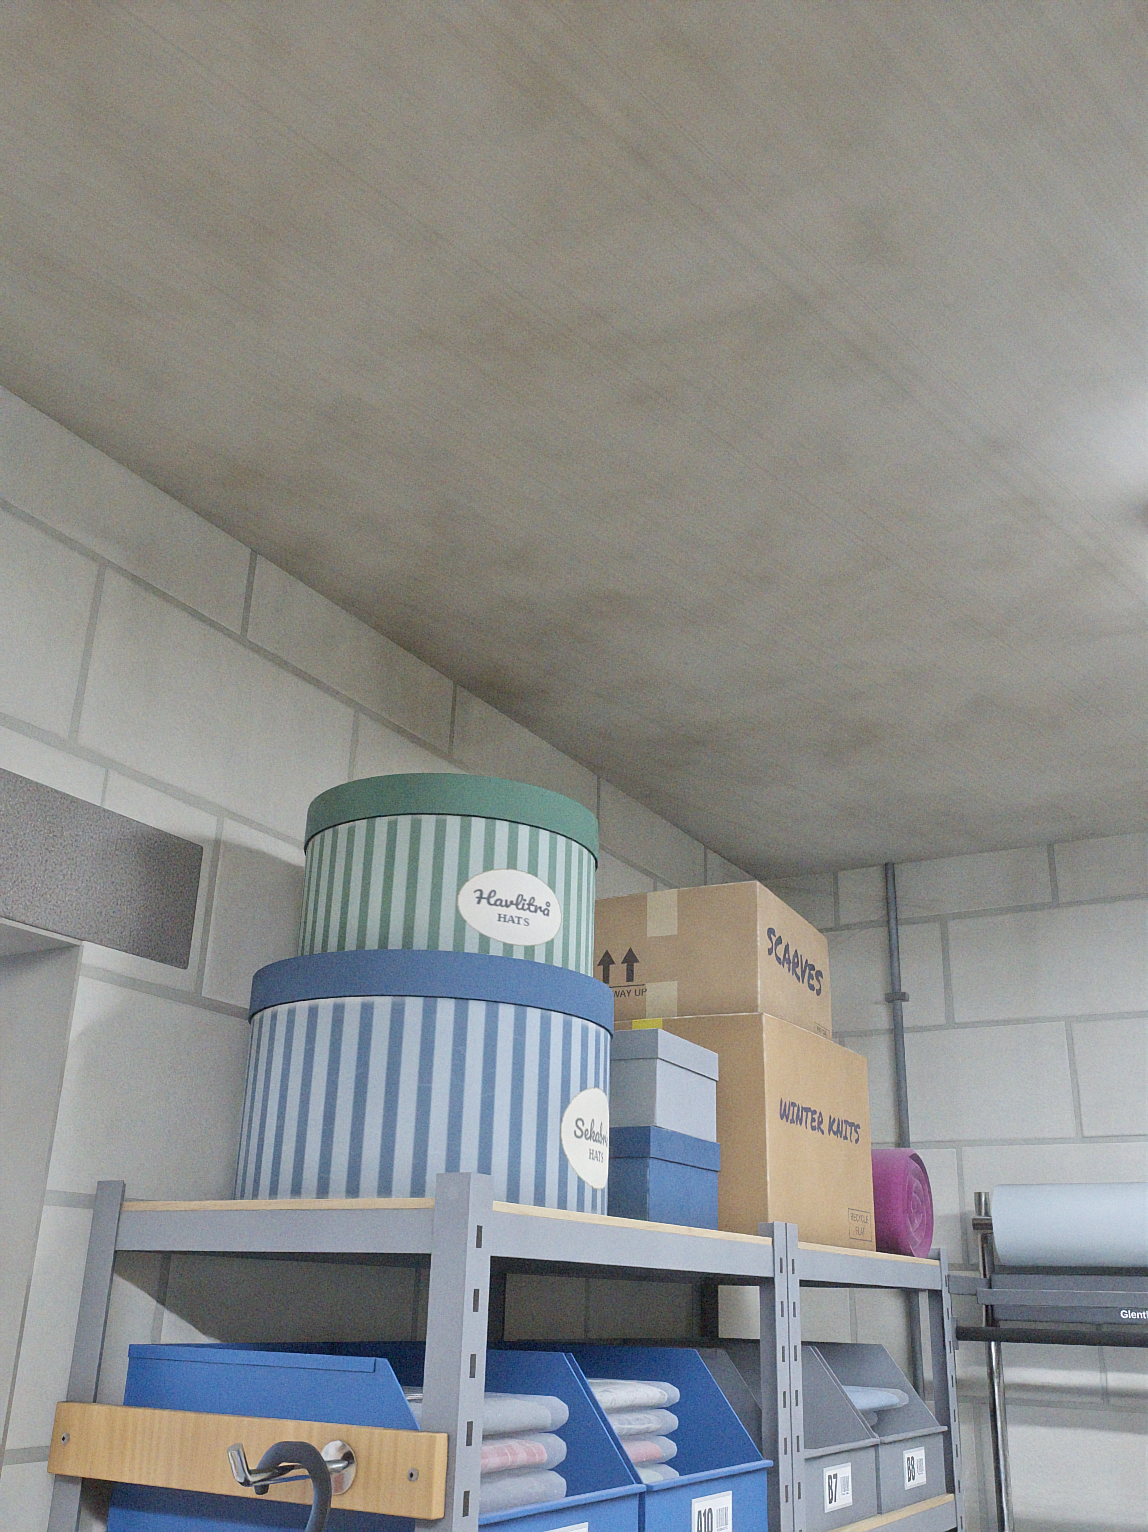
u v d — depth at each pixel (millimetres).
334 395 1458
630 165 1152
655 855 2643
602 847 2465
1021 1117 2636
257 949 1658
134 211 1217
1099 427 1473
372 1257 1714
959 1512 2145
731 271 1267
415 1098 1319
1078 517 1640
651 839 2639
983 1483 2469
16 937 1408
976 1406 2515
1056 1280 2412
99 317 1351
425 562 1783
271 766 1733
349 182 1178
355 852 1470
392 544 1743
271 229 1233
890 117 1098
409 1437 1103
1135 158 1130
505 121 1113
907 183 1162
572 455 1549
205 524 1699
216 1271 1524
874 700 2147
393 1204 1208
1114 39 1026
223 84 1086
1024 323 1322
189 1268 1491
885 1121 2763
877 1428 2224
